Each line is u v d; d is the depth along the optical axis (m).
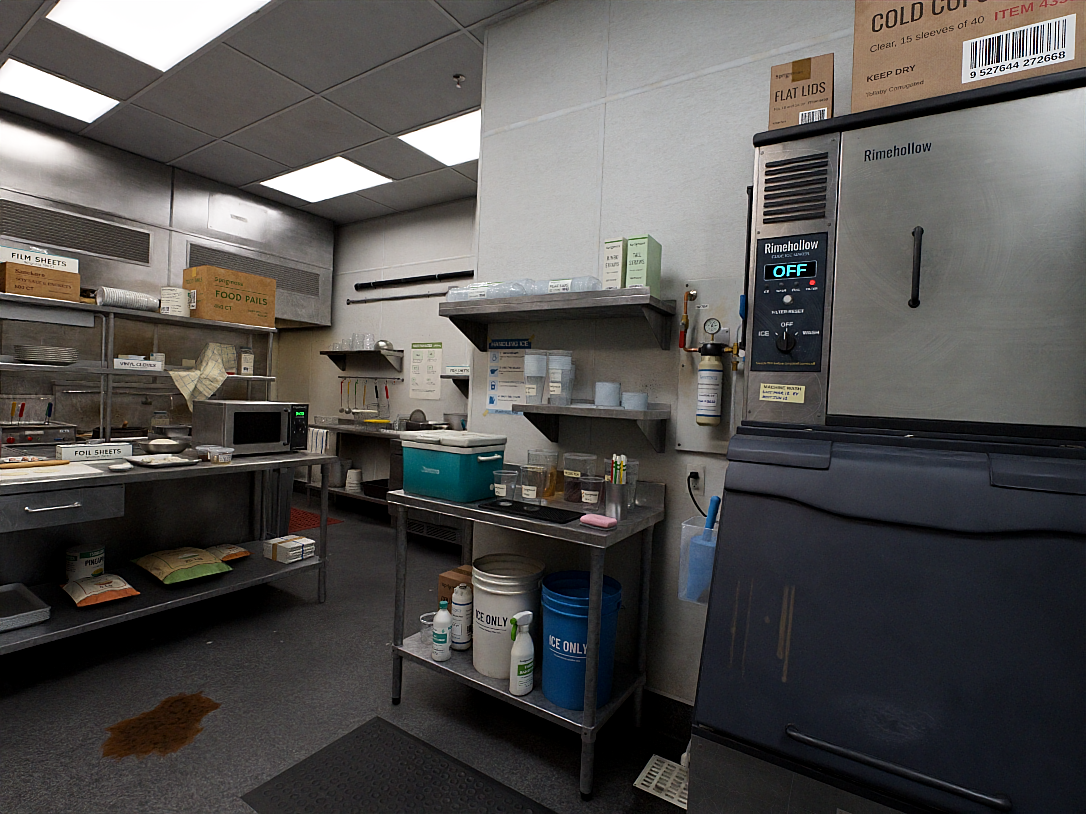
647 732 2.114
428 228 5.321
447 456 2.079
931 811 0.971
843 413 1.348
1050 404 1.132
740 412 1.953
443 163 4.270
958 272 1.221
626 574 2.212
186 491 3.256
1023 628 0.966
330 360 6.165
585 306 2.003
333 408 6.130
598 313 2.141
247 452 3.022
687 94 2.081
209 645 2.643
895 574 1.091
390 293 5.617
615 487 1.872
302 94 3.338
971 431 1.205
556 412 2.070
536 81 2.470
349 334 5.981
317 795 1.696
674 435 2.104
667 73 2.125
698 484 2.044
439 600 2.395
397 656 2.215
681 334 1.975
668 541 2.115
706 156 2.040
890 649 1.056
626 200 2.221
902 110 1.267
